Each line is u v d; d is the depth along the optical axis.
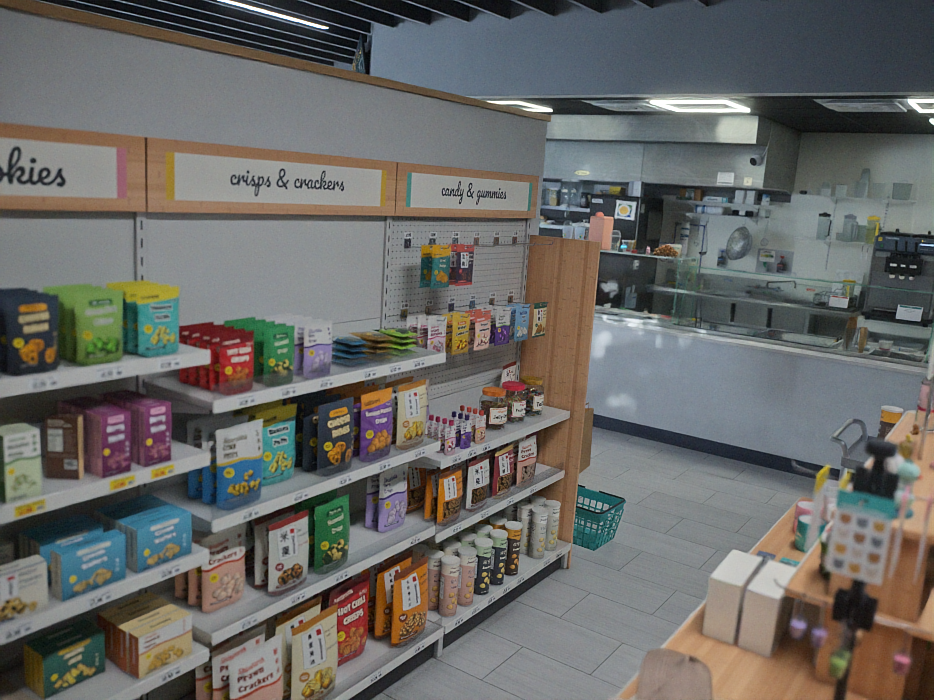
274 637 2.519
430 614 3.296
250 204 2.534
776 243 8.614
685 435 6.232
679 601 3.835
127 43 2.225
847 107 6.051
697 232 9.080
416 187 3.175
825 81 5.404
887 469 1.478
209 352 2.153
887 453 1.431
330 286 2.928
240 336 2.282
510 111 3.769
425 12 7.050
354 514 3.227
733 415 6.006
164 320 2.051
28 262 2.042
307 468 2.679
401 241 3.210
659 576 4.077
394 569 3.095
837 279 8.280
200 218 2.434
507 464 3.602
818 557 1.994
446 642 3.303
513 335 3.778
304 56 9.743
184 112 2.402
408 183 3.132
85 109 2.160
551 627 3.530
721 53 5.761
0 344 1.784
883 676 1.748
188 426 2.349
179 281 2.410
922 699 1.783
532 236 3.975
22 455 1.808
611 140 8.078
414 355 2.958
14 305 1.755
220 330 2.332
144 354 2.028
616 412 6.543
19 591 1.853
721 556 4.356
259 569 2.573
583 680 3.159
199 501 2.390
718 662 1.875
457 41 6.993
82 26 2.118
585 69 6.359
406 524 3.164
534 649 3.351
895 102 5.946
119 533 2.056
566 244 3.875
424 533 3.111
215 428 2.351
